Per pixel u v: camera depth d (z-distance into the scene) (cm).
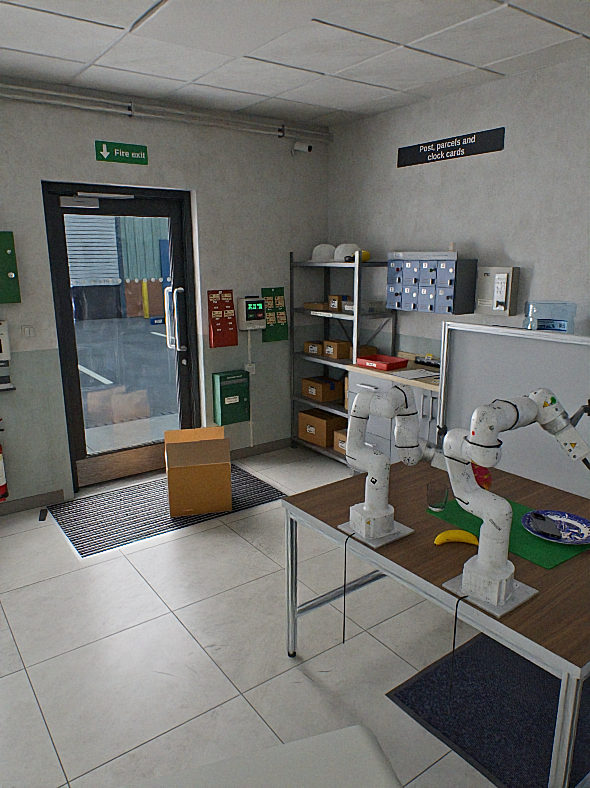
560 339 224.8
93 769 192.2
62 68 320.8
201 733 206.3
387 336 452.0
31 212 355.4
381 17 253.3
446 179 385.3
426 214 403.3
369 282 459.7
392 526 199.2
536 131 330.1
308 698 222.4
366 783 89.2
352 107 408.6
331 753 94.6
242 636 258.6
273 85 354.7
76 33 270.2
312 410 504.2
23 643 254.6
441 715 213.0
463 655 244.8
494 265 365.1
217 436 402.9
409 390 196.3
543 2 238.8
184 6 237.0
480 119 358.2
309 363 508.3
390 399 191.0
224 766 92.3
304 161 464.7
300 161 462.5
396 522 206.8
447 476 251.9
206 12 242.9
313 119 444.5
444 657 244.3
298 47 289.6
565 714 142.3
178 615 273.9
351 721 211.4
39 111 347.4
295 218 470.2
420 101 392.6
